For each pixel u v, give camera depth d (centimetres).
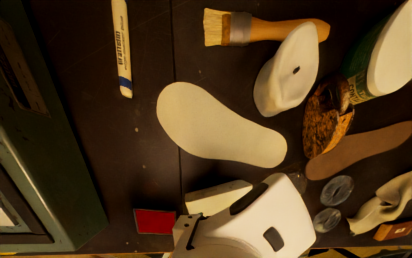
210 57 21.7
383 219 42.8
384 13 21.7
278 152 29.9
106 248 37.9
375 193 39.5
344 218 43.5
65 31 18.7
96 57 20.3
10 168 15.9
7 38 14.8
